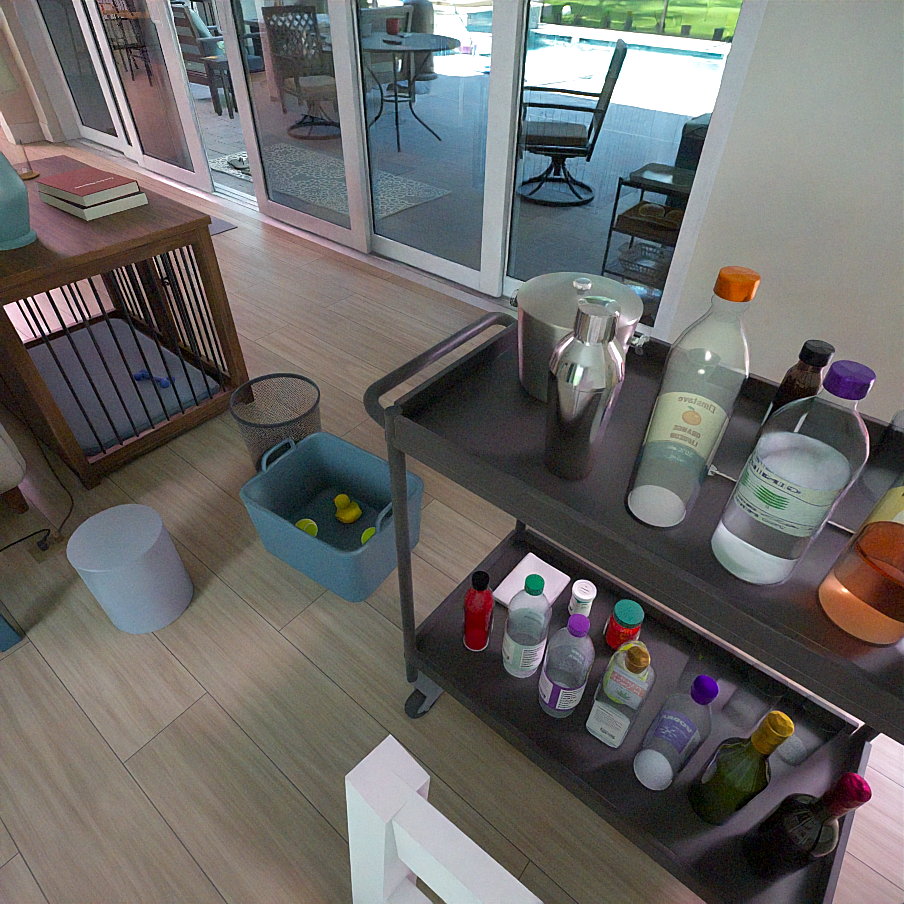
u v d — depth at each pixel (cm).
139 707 129.1
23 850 108.6
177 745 123.2
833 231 165.5
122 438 187.5
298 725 126.9
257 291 280.8
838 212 162.4
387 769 32.9
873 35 140.0
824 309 177.2
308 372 229.6
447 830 30.7
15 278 139.0
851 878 108.0
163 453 192.2
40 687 132.1
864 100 147.0
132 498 176.6
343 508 168.0
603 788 98.6
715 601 55.0
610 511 67.5
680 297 204.1
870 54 142.0
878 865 109.6
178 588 143.2
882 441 76.3
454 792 117.5
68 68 681.0
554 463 70.5
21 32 425.1
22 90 451.6
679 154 236.4
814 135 157.0
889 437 75.5
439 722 128.0
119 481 182.0
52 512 171.7
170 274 170.8
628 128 545.4
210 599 150.4
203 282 186.2
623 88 696.5
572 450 67.6
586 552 63.8
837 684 50.9
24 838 110.1
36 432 189.6
